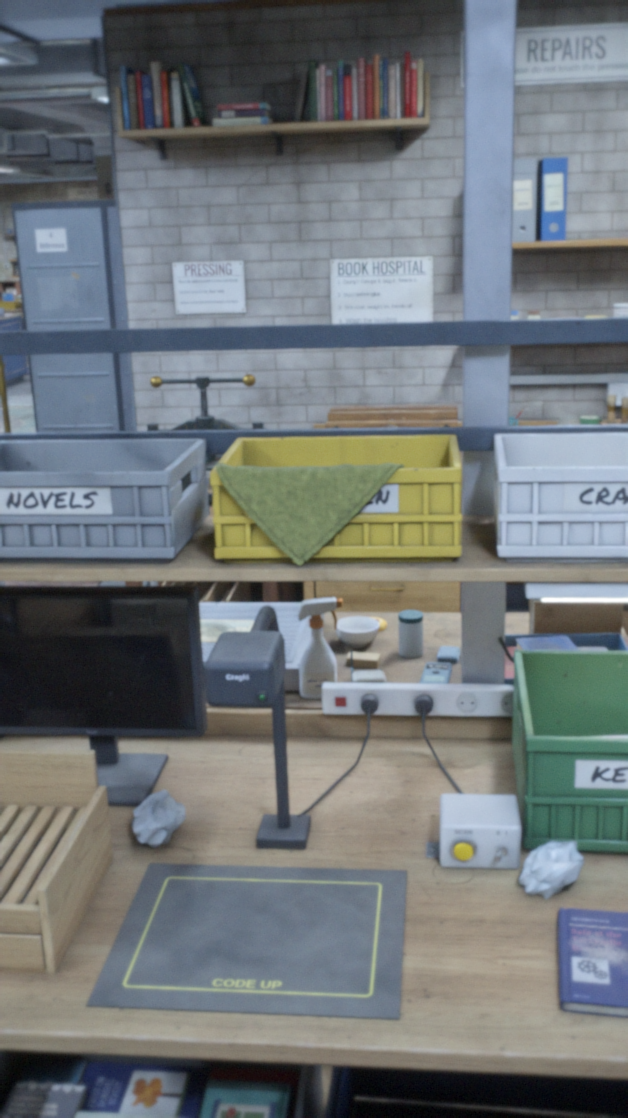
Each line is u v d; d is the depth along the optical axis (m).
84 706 1.954
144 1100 2.034
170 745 2.131
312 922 1.577
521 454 1.902
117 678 1.931
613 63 4.265
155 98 4.295
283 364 4.740
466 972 1.466
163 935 1.559
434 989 1.436
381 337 1.882
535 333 1.855
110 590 1.895
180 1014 1.406
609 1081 2.049
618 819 1.698
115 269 7.399
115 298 7.455
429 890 1.647
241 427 4.552
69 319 7.526
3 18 4.744
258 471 1.682
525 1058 1.321
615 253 4.474
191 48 4.407
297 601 5.052
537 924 1.560
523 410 4.696
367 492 1.669
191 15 4.371
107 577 1.743
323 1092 2.146
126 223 4.632
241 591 4.768
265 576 1.716
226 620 2.782
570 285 4.528
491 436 1.913
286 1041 1.354
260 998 1.426
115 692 1.940
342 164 4.478
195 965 1.494
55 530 1.751
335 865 1.718
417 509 1.691
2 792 1.725
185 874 1.703
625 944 1.482
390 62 4.349
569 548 1.677
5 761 1.708
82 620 1.905
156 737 2.167
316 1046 1.347
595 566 1.675
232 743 2.131
